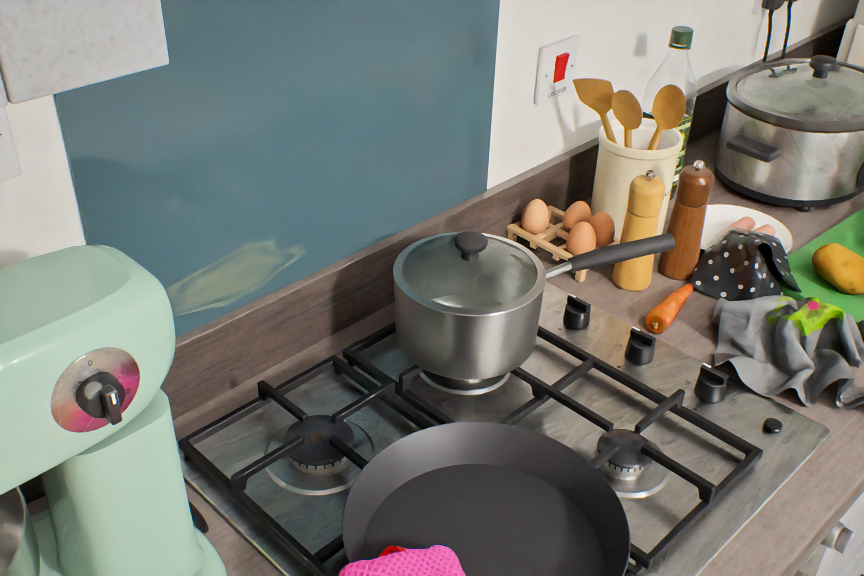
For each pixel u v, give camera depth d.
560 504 0.903
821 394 1.136
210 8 0.888
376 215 1.189
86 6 0.475
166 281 0.988
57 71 0.478
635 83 1.532
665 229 1.465
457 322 1.014
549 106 1.380
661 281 1.338
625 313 1.269
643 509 0.963
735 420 1.082
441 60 1.154
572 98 1.416
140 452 0.741
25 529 0.689
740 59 1.776
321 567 0.866
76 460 0.707
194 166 0.951
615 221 1.407
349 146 1.101
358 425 1.058
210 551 0.873
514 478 0.931
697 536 0.935
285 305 1.120
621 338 1.210
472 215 1.323
